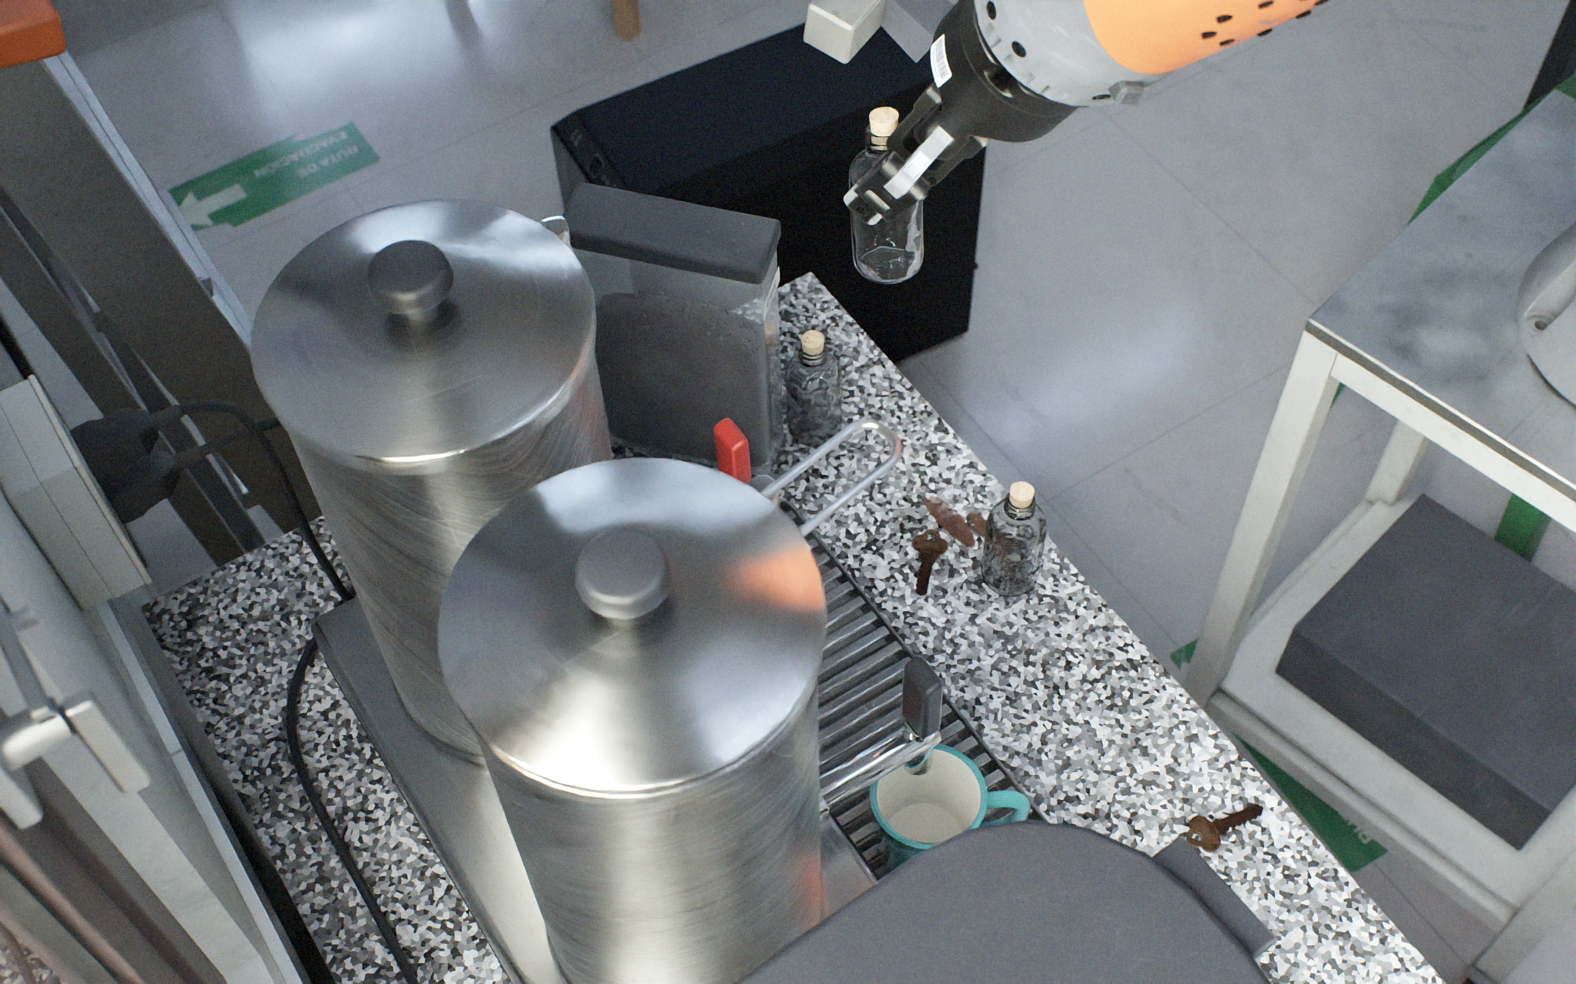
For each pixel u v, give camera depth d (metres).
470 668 0.680
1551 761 1.761
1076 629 1.192
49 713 0.580
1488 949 1.841
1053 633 1.190
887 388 1.311
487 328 0.768
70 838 0.686
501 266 0.790
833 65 2.096
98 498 0.943
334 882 1.104
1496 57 2.790
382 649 0.946
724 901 0.771
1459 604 1.865
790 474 0.735
